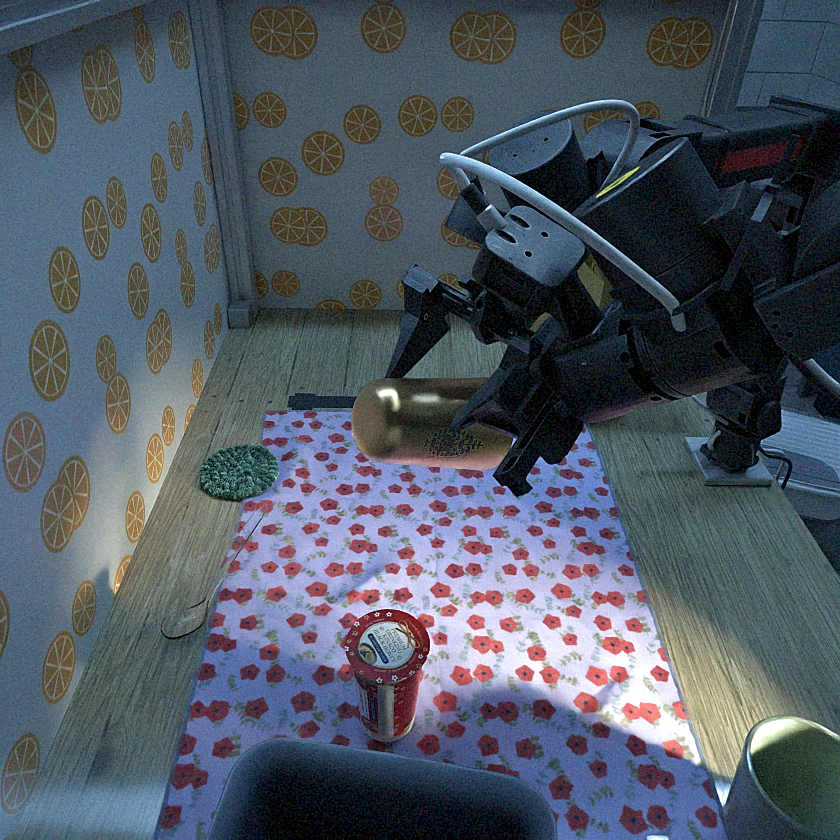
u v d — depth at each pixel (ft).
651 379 1.146
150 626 2.339
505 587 2.510
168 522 2.734
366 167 3.728
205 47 3.280
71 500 2.103
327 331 3.996
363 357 3.775
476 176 1.419
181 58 3.080
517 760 1.999
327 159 3.701
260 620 2.366
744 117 1.975
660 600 2.484
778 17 9.839
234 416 3.310
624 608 2.448
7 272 1.745
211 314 3.626
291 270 4.074
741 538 2.743
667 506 2.882
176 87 3.018
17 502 1.805
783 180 2.084
